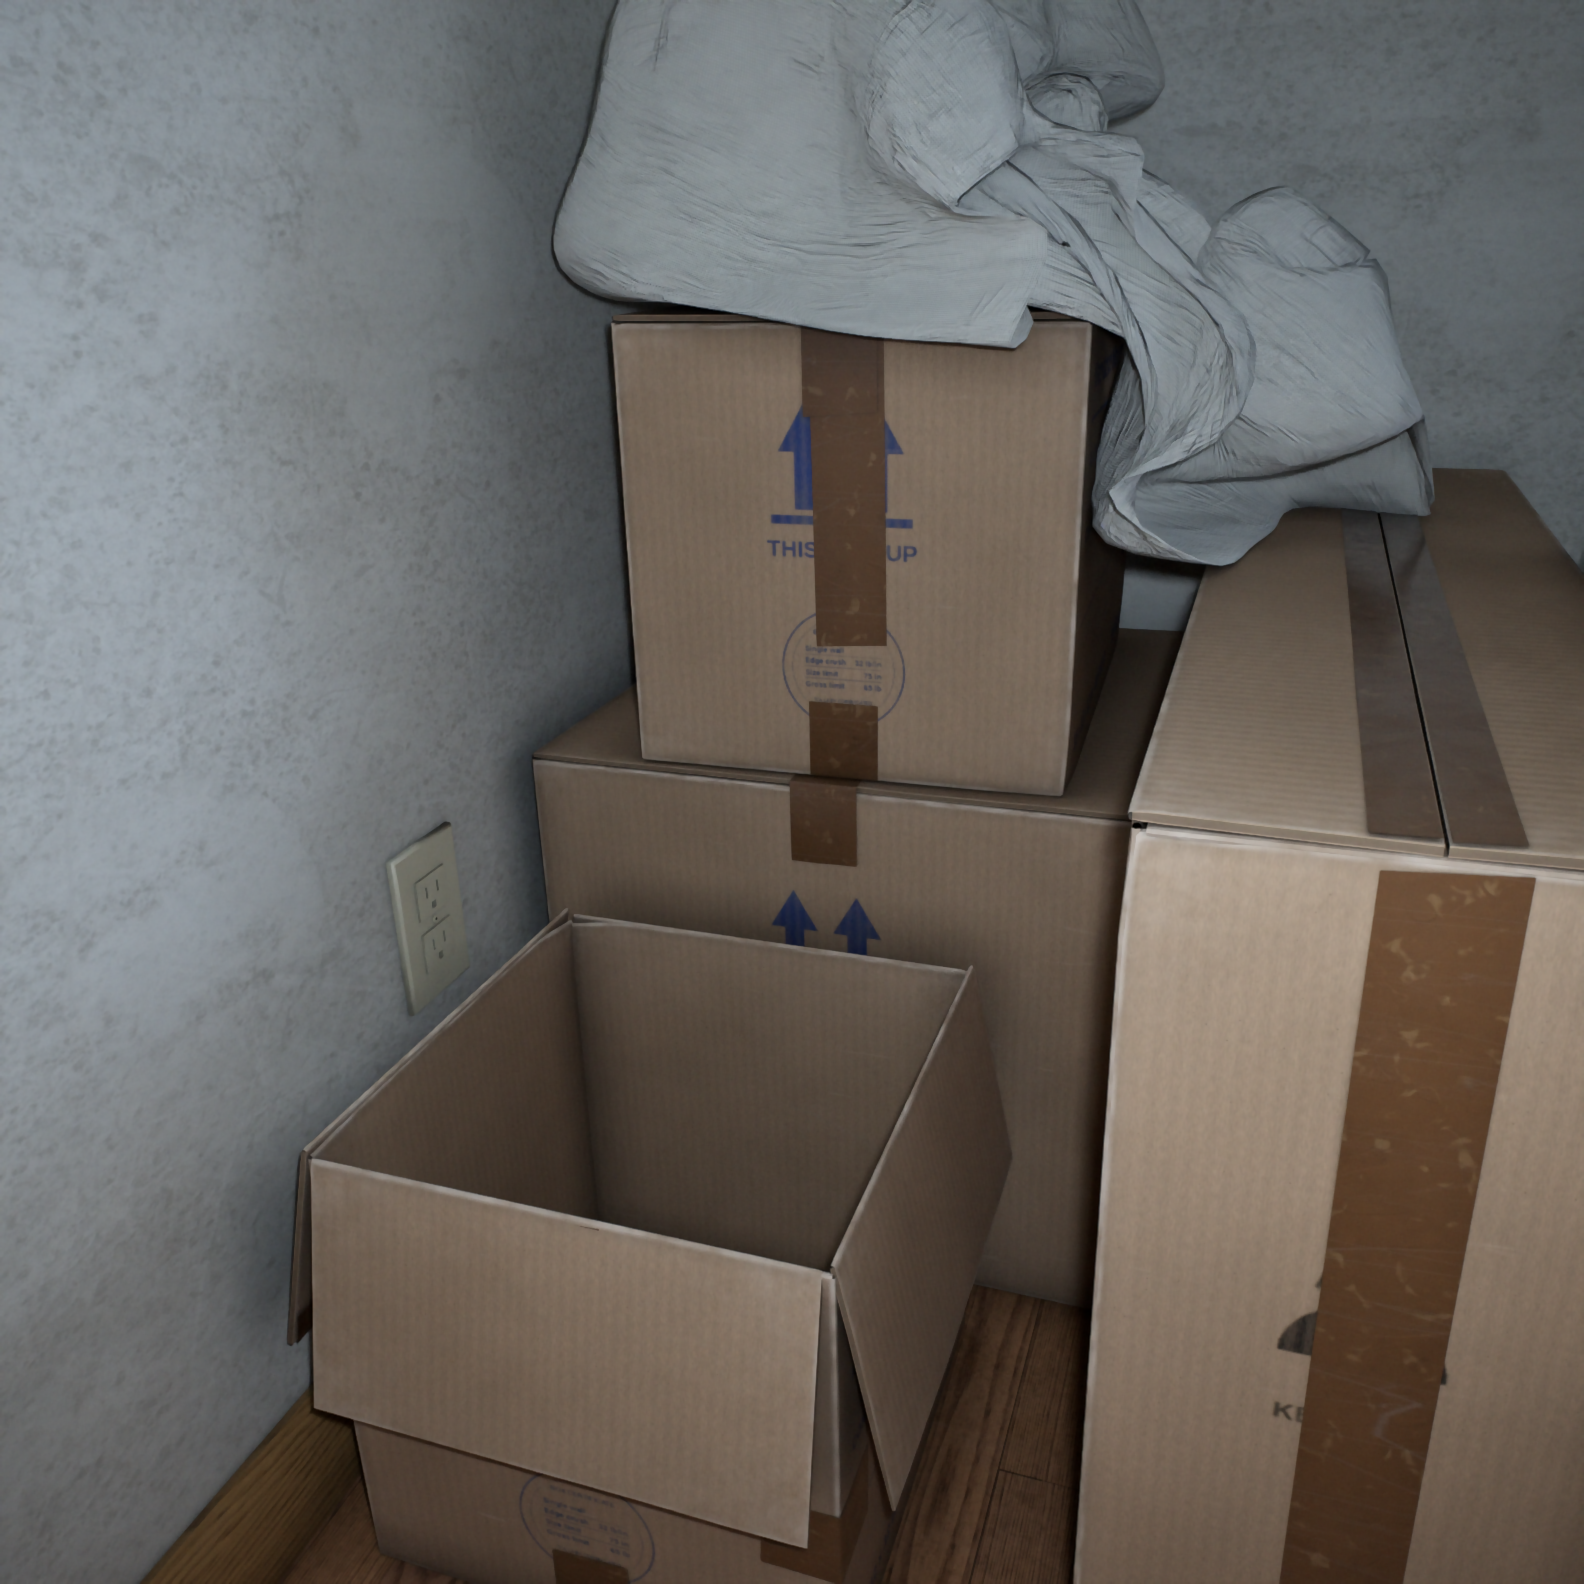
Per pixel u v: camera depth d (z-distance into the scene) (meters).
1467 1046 0.489
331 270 0.783
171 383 0.680
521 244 0.968
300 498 0.778
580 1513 0.778
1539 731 0.564
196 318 0.691
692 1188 1.065
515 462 0.990
